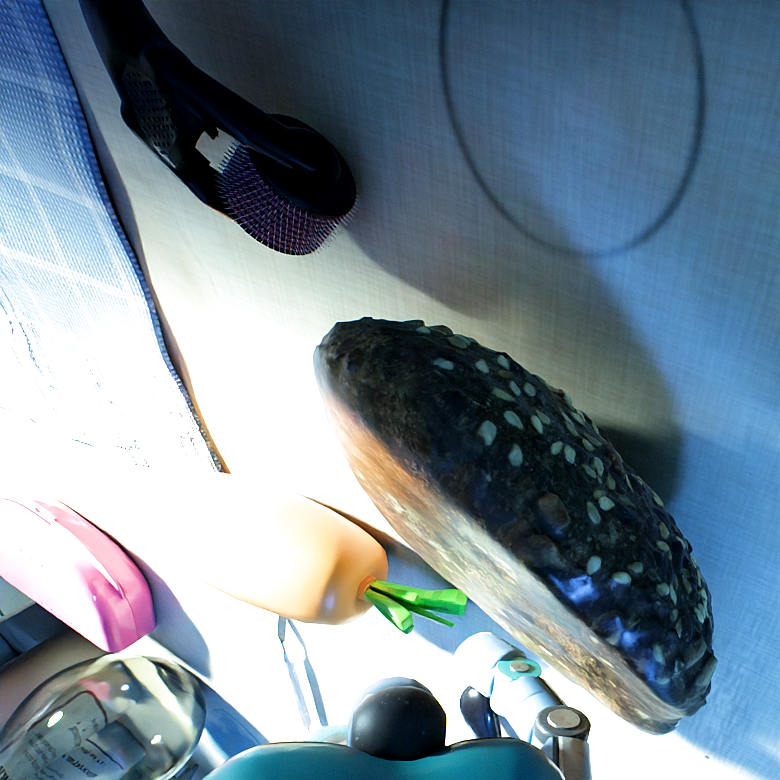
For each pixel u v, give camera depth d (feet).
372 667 1.005
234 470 0.825
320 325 0.614
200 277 0.639
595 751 0.886
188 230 0.608
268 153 0.435
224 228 0.589
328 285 0.580
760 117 0.375
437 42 0.421
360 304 0.579
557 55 0.397
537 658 0.806
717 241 0.425
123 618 1.138
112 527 1.080
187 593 1.120
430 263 0.524
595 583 0.380
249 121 0.424
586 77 0.398
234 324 0.661
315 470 0.756
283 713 1.286
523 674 0.631
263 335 0.653
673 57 0.374
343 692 1.107
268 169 0.444
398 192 0.497
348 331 0.367
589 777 0.524
